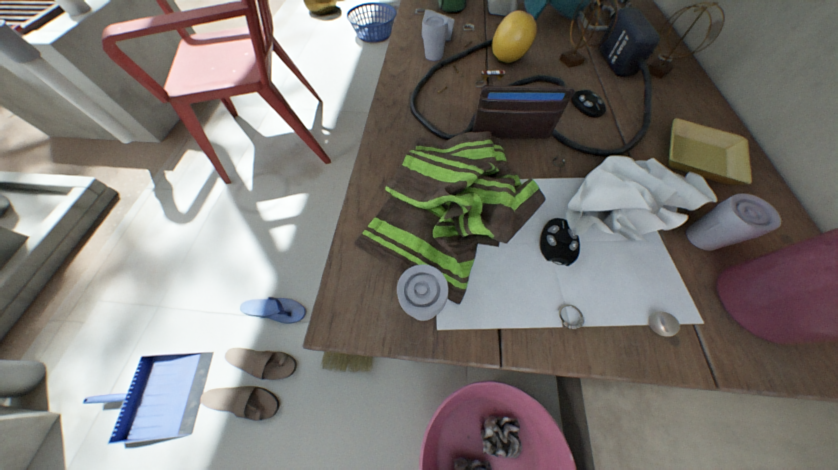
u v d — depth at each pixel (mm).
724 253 276
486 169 275
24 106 1290
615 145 354
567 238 272
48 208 1175
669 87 412
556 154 347
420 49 473
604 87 414
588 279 264
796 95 325
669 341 237
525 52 421
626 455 551
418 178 314
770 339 236
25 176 1189
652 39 376
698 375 223
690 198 265
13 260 987
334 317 250
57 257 1081
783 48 341
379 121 382
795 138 323
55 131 1430
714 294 256
